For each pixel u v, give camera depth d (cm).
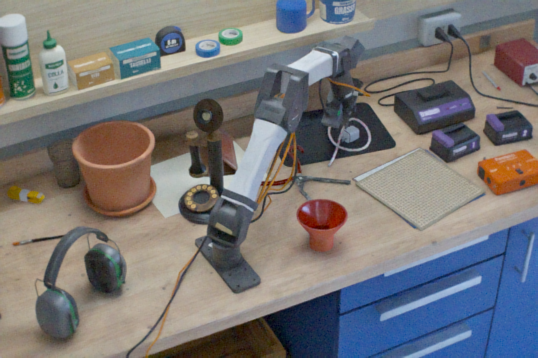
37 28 225.6
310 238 225.3
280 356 268.1
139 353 204.3
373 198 241.2
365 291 235.8
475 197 240.2
